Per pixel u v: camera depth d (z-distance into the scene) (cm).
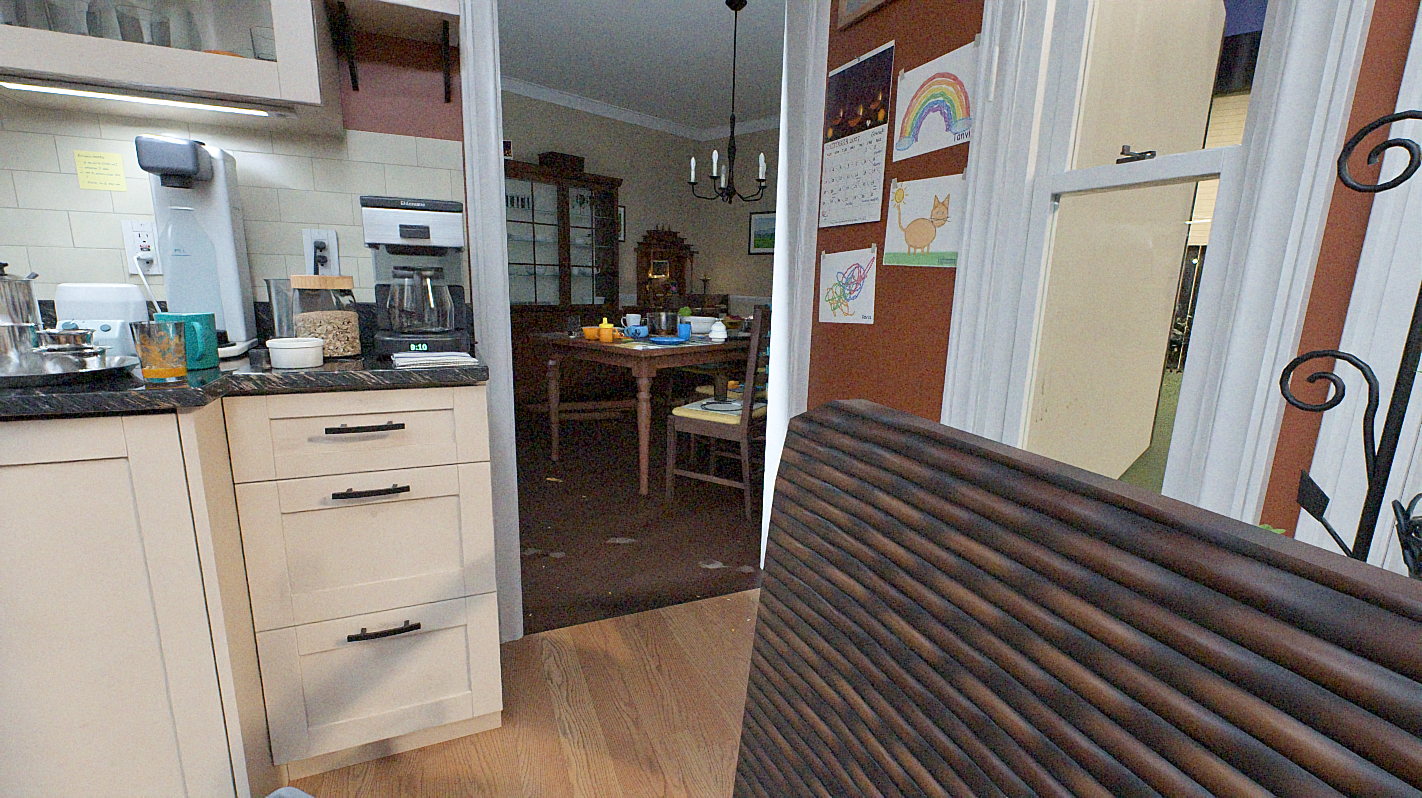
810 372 209.9
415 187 153.5
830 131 189.8
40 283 129.3
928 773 21.6
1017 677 18.6
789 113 200.2
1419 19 76.1
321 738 125.3
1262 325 93.1
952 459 22.1
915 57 156.7
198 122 133.6
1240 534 14.2
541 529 268.9
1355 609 11.9
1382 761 11.0
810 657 28.8
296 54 113.6
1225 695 13.4
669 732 150.8
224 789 107.4
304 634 120.1
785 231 206.8
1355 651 11.6
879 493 25.4
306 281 120.8
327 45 128.6
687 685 168.4
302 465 114.3
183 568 98.5
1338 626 12.0
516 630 186.6
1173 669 14.5
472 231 159.4
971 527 20.7
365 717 128.1
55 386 90.8
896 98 163.9
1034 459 19.9
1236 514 97.4
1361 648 11.5
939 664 21.6
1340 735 11.6
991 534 19.9
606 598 212.8
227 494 107.7
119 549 95.3
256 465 111.3
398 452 120.5
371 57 145.3
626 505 299.8
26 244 127.2
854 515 26.8
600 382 585.6
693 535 266.8
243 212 140.6
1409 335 51.8
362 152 147.6
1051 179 129.8
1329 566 12.6
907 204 162.5
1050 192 130.3
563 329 544.7
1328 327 87.3
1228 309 100.3
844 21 178.8
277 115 119.1
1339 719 11.6
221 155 123.5
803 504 30.2
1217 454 99.7
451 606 130.7
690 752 144.6
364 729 128.4
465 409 124.0
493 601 134.2
